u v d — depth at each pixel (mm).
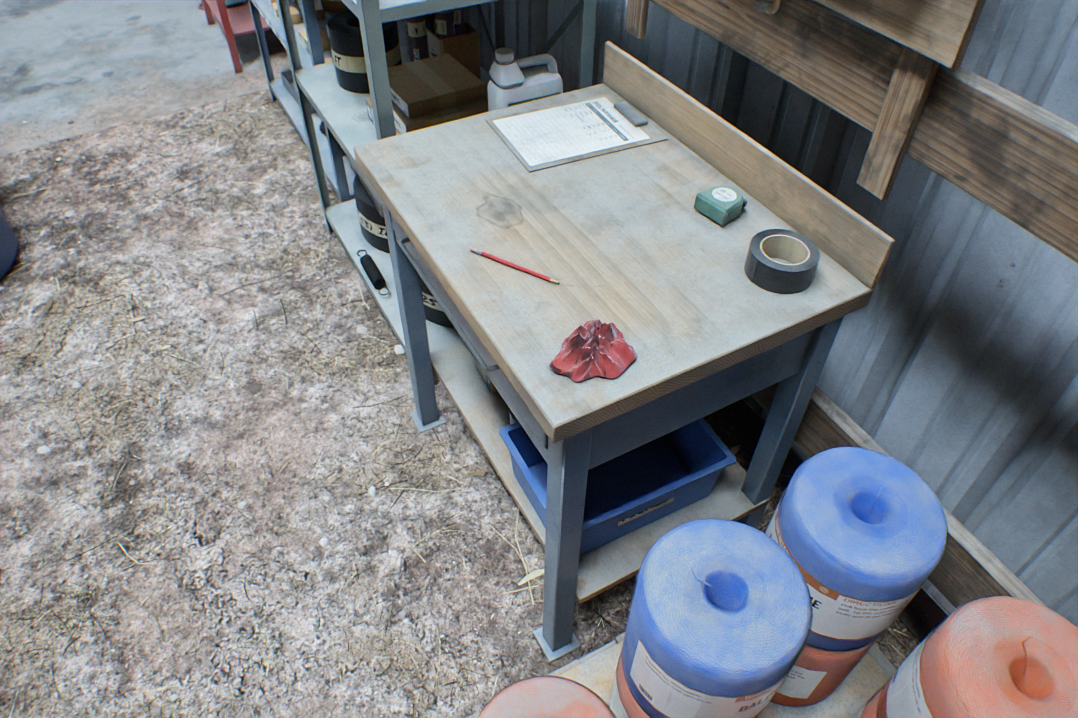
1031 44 1087
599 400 1057
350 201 2716
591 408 1046
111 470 1996
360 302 2481
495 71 1763
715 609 1031
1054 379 1237
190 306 2461
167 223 2787
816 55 1198
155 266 2607
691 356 1119
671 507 1643
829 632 1197
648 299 1207
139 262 2623
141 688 1591
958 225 1328
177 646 1660
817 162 1546
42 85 3605
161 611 1718
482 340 1180
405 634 1693
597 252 1291
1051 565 1351
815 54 1199
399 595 1760
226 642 1670
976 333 1338
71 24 4149
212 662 1637
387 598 1754
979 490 1472
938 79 1021
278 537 1863
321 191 2641
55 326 2389
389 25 2124
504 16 2566
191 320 2414
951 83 1005
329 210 2676
